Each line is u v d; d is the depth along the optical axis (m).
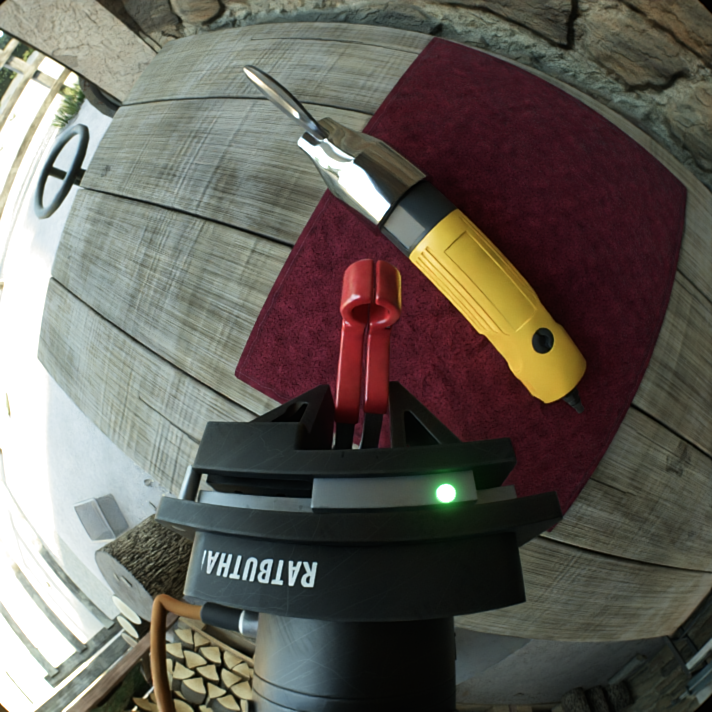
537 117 0.164
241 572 0.058
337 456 0.075
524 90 0.164
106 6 0.131
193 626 1.147
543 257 0.175
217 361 0.226
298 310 0.206
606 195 0.160
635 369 0.164
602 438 0.172
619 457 0.173
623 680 0.748
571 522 0.182
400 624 0.051
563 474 0.179
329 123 0.152
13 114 1.756
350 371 0.121
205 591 0.054
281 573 0.058
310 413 0.103
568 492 0.178
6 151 1.784
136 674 0.751
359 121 0.195
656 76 0.095
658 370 0.163
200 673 0.886
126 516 1.318
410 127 0.184
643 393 0.167
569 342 0.141
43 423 1.467
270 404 0.219
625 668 0.746
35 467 1.578
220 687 0.895
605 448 0.172
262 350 0.213
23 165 1.557
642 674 0.668
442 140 0.181
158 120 0.230
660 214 0.149
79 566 1.601
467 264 0.142
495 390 0.186
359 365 0.123
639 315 0.161
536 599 0.189
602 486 0.177
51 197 1.364
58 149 0.328
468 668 0.399
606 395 0.170
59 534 1.605
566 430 0.178
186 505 0.067
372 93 0.191
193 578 0.056
